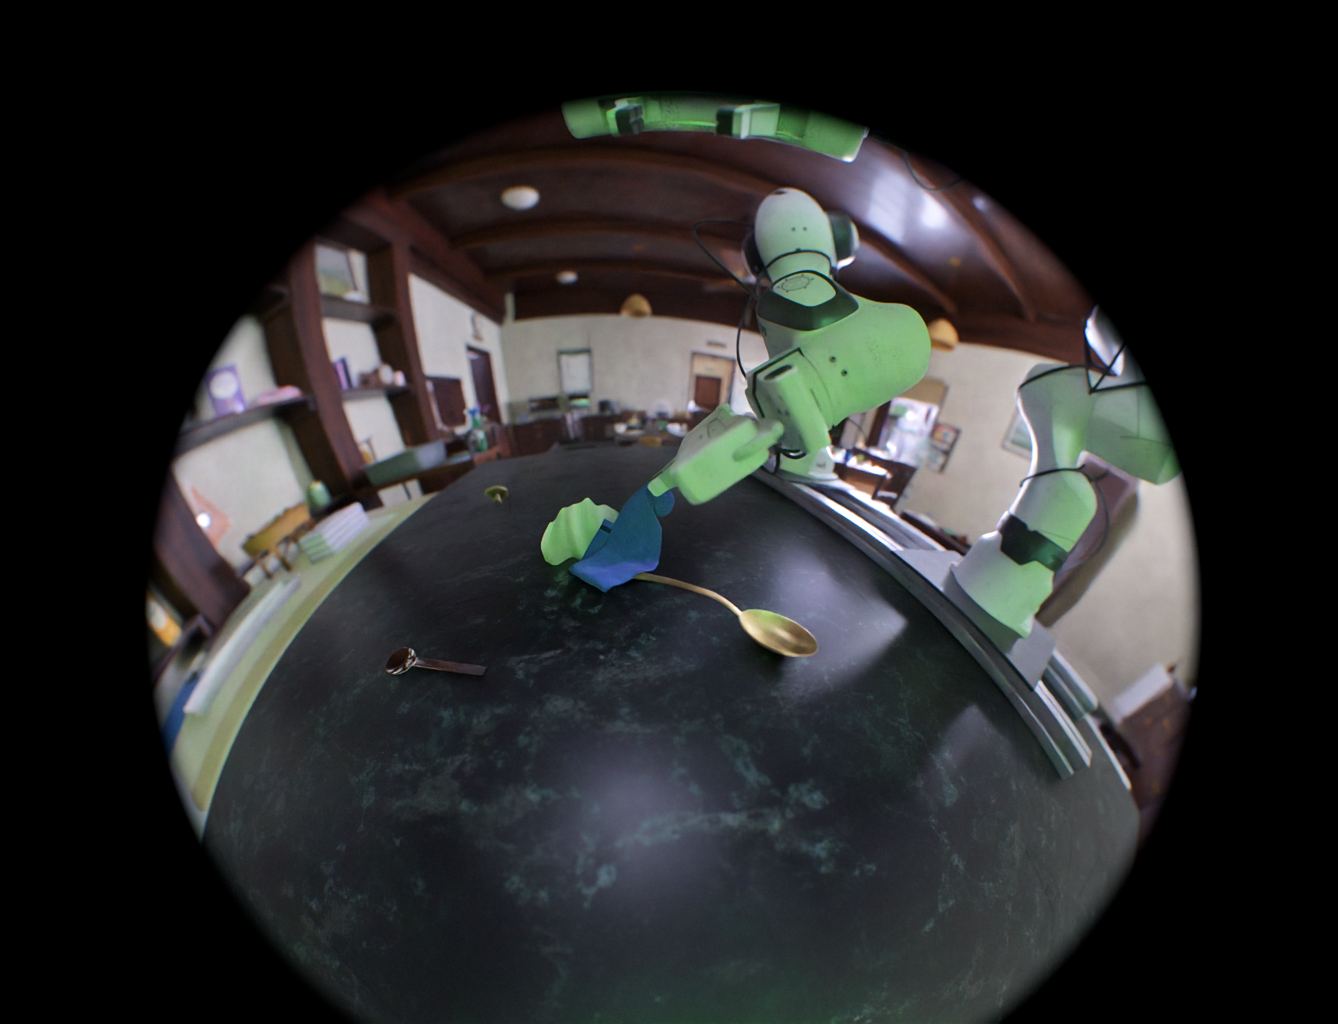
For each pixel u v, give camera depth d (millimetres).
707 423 274
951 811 123
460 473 1973
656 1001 59
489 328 2299
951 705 197
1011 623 228
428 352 1340
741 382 4208
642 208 902
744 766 168
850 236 141
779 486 641
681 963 77
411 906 69
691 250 1603
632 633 255
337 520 478
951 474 2116
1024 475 1285
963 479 1986
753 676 225
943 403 1867
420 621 244
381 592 277
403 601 266
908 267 874
